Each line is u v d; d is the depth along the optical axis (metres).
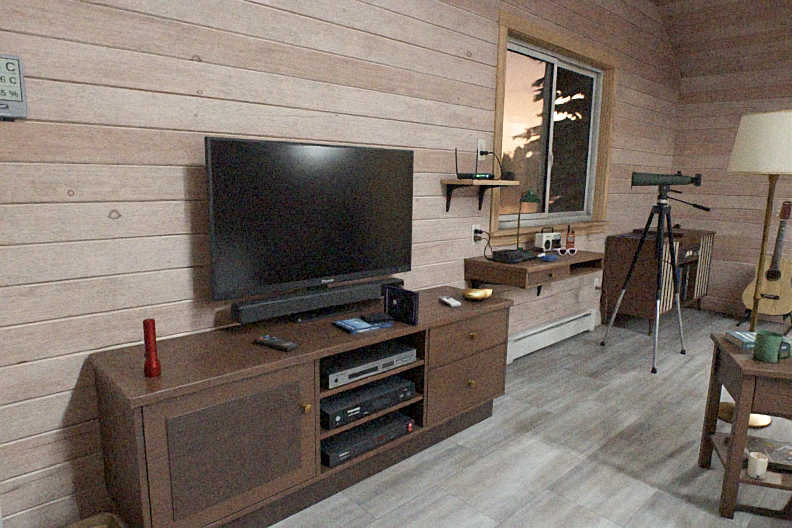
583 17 3.428
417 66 2.445
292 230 1.947
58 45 1.464
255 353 1.655
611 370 3.224
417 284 2.656
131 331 1.717
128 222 1.664
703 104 4.650
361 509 1.826
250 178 1.799
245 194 1.795
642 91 4.211
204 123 1.789
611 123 3.870
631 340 3.845
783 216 4.191
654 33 4.225
